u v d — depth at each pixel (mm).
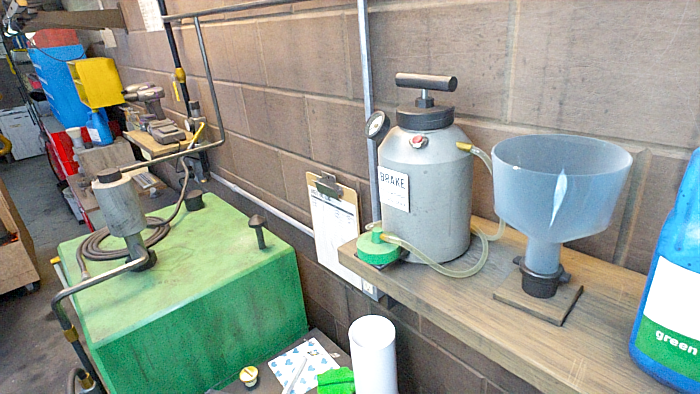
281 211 1470
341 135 1023
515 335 486
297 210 1365
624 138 535
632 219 564
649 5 468
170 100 2062
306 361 1247
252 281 1204
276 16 1070
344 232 1112
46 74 2925
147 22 1908
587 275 577
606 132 549
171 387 1117
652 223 543
